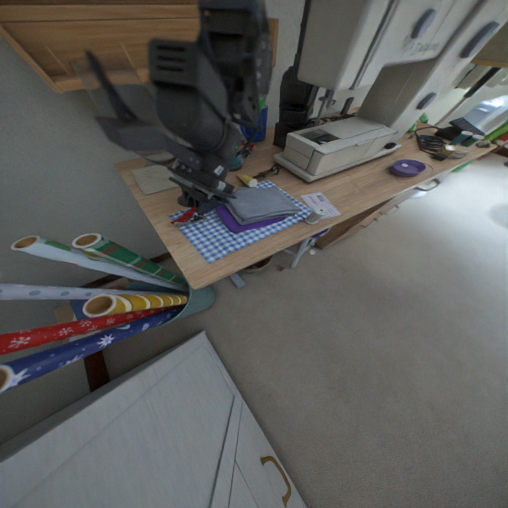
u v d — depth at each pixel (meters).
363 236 1.189
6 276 0.606
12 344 0.255
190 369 0.516
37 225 0.496
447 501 0.568
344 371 0.762
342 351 0.804
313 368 0.767
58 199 0.460
